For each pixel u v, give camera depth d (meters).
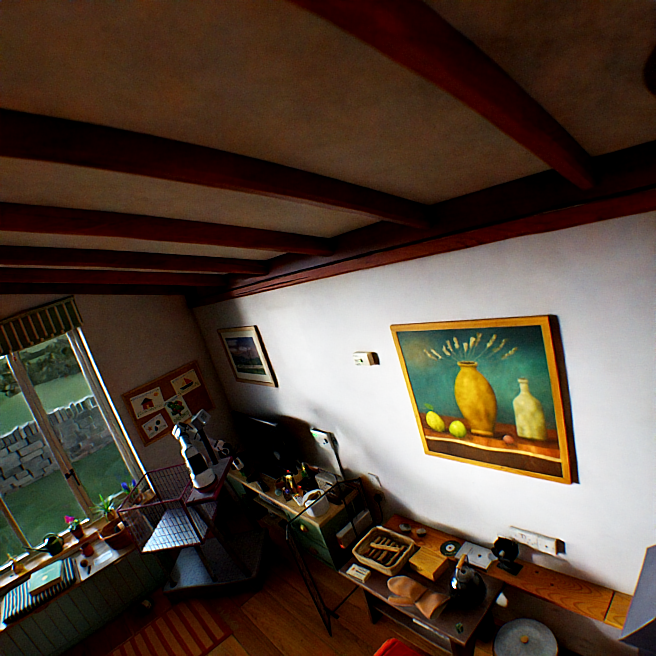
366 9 0.424
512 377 1.475
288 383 2.832
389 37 0.467
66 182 1.022
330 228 1.757
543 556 1.672
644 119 0.777
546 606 1.571
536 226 1.198
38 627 2.292
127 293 3.023
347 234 1.844
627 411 1.196
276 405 3.112
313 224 1.676
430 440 1.943
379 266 1.804
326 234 1.862
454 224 1.423
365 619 2.127
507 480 1.689
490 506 1.821
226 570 2.685
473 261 1.448
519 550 1.773
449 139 0.926
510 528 1.742
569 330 1.264
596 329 1.193
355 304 2.015
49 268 2.164
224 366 3.602
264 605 2.449
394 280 1.770
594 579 1.494
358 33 0.459
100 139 0.761
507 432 1.580
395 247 1.678
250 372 3.201
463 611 1.591
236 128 0.837
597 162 1.001
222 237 1.585
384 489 2.440
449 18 0.521
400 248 1.640
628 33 0.515
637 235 1.009
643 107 0.728
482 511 1.872
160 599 2.742
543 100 0.736
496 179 1.197
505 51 0.591
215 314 3.324
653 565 1.007
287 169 1.062
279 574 2.699
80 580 2.514
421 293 1.685
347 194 1.204
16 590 2.461
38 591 2.381
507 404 1.534
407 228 1.587
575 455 1.396
